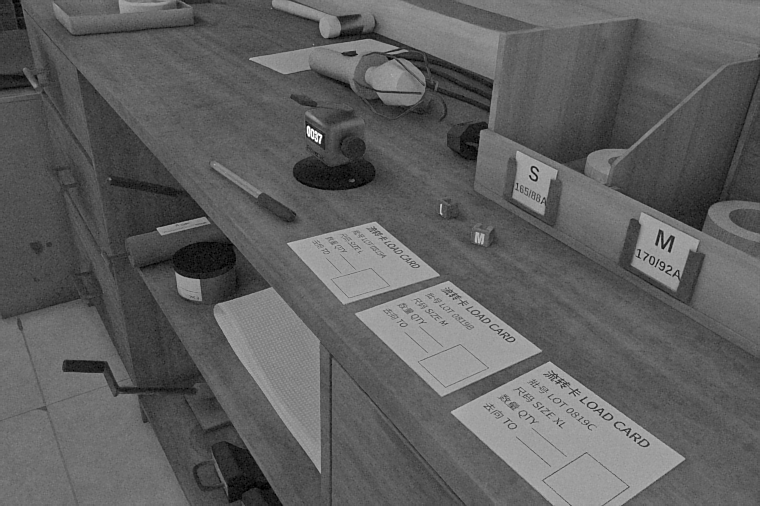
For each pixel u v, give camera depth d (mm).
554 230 593
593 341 471
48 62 1311
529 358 453
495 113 633
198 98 886
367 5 1245
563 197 574
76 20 1129
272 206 611
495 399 416
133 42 1118
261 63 1034
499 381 432
